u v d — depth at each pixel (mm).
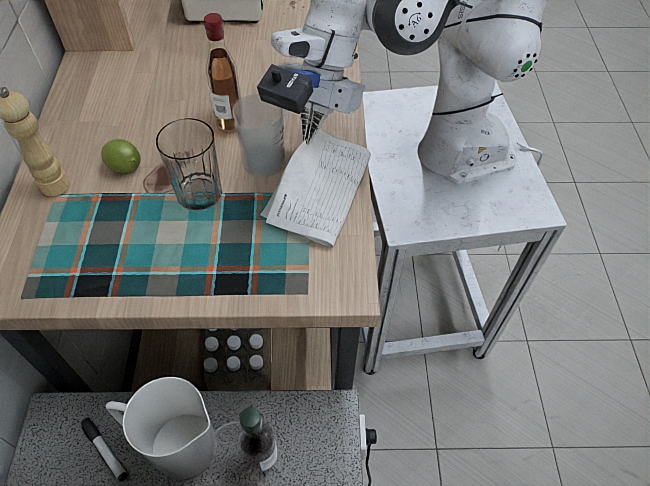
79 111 1135
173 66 1217
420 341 1662
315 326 904
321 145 1013
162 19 1315
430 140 1262
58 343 1253
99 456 1004
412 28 777
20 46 1096
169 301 888
